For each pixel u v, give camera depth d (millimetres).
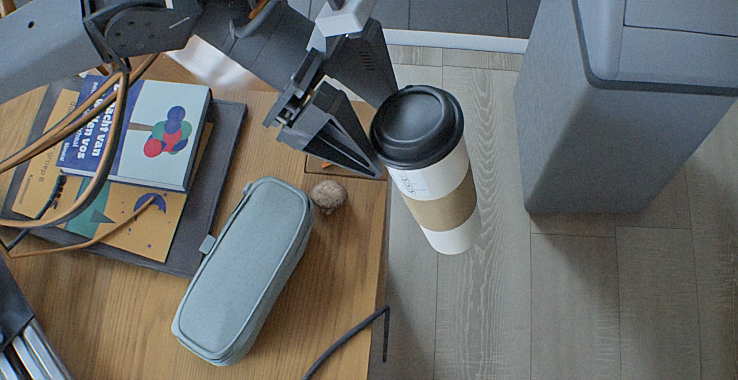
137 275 830
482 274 1620
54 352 776
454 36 1888
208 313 738
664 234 1658
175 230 843
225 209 867
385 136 540
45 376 740
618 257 1635
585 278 1614
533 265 1629
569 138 1307
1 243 761
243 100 932
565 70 1276
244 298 746
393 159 540
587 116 1222
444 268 1627
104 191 860
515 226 1669
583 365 1528
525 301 1593
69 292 819
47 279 825
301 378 782
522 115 1686
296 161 894
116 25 438
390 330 1567
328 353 787
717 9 1029
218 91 938
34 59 433
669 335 1551
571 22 1221
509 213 1682
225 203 871
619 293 1597
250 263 761
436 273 1622
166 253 827
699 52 1063
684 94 1137
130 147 856
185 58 1331
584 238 1655
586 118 1228
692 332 1552
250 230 777
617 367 1524
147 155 851
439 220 602
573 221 1674
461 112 545
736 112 1808
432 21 1915
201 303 742
